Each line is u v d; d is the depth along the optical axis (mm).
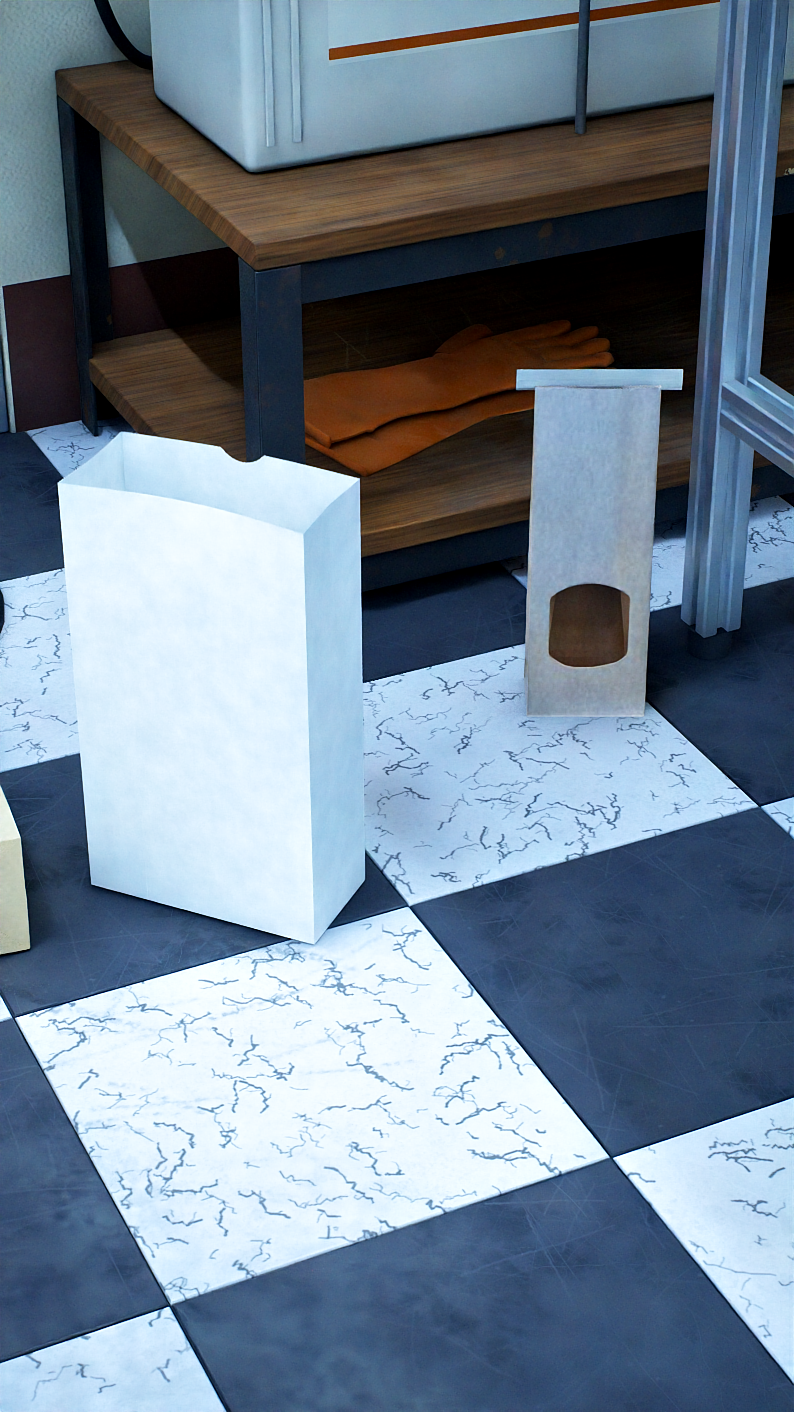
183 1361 1218
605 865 1566
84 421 2108
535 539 1643
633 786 1642
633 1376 1208
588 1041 1421
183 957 1489
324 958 1488
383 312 2134
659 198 1766
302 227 1670
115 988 1466
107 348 2073
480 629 1817
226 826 1479
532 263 2226
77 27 1956
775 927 1511
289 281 1670
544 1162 1336
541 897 1538
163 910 1529
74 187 1981
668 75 1857
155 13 1845
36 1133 1358
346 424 1910
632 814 1614
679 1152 1342
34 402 2094
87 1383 1206
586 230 1757
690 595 1766
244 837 1478
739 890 1543
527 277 2199
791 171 1802
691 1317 1240
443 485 1858
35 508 1983
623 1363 1215
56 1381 1207
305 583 1369
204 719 1446
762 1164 1334
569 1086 1388
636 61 1839
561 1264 1272
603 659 1745
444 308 2141
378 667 1772
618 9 1812
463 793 1636
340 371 2032
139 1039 1425
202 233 2086
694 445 1711
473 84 1791
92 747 1493
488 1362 1216
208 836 1489
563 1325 1236
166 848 1508
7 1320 1241
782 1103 1375
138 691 1456
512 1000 1453
